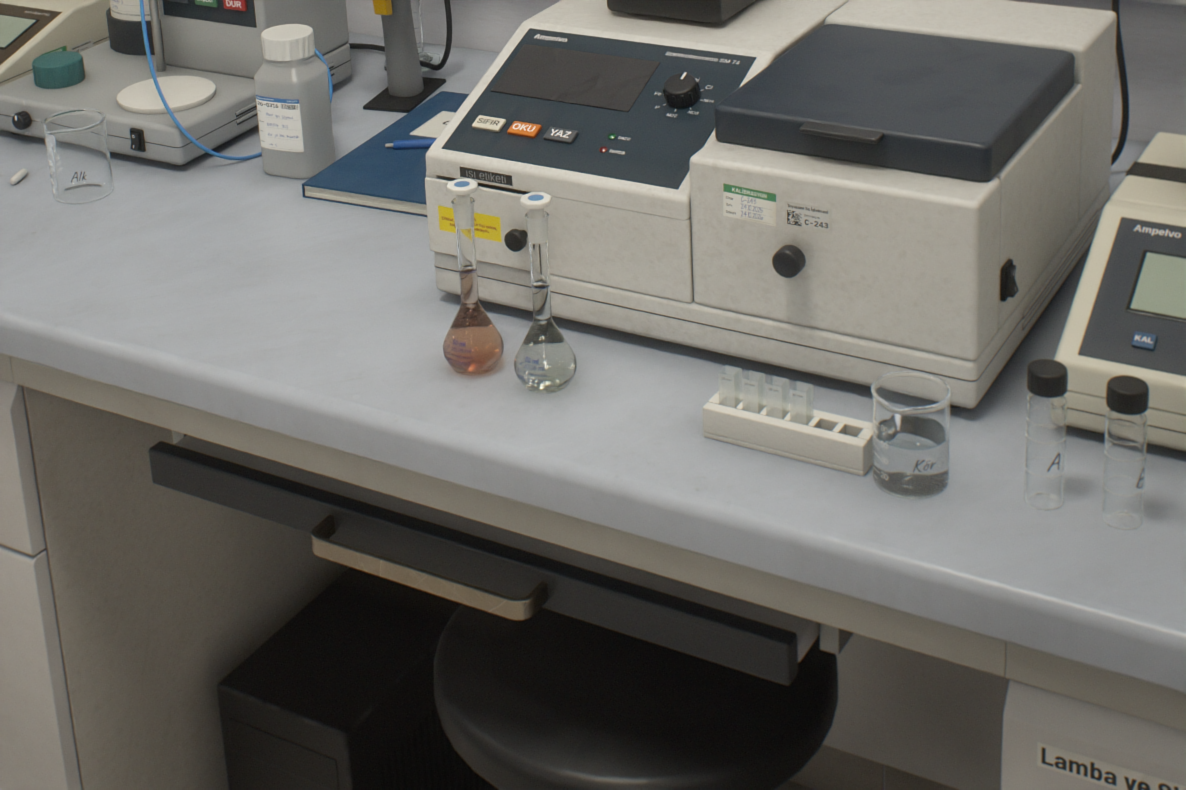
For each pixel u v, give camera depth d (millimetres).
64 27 2174
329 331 1530
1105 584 1136
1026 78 1420
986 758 1918
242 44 1997
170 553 1900
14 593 1763
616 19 1627
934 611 1171
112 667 1842
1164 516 1200
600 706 1472
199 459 1594
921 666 1930
